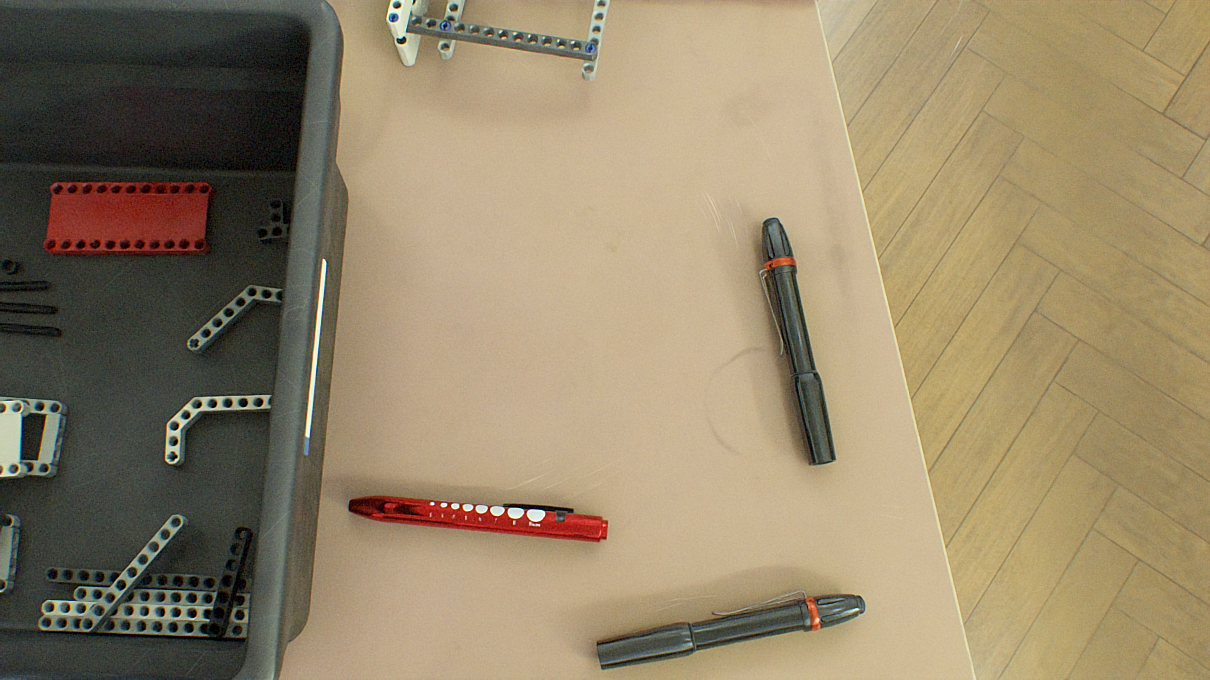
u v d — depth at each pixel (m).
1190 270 1.407
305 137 0.514
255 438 0.632
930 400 1.372
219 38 0.552
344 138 0.675
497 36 0.655
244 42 0.554
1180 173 1.435
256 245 0.657
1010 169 1.437
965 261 1.410
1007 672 1.303
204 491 0.626
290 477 0.481
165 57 0.571
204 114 0.604
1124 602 1.319
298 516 0.529
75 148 0.648
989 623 1.315
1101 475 1.352
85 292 0.651
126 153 0.651
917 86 1.462
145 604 0.605
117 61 0.577
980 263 1.410
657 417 0.638
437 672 0.608
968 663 0.608
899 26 1.481
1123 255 1.411
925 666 0.608
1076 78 1.463
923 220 1.422
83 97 0.591
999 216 1.423
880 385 0.641
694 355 0.646
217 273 0.653
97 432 0.633
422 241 0.661
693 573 0.619
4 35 0.556
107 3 0.529
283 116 0.603
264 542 0.475
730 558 0.621
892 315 1.396
